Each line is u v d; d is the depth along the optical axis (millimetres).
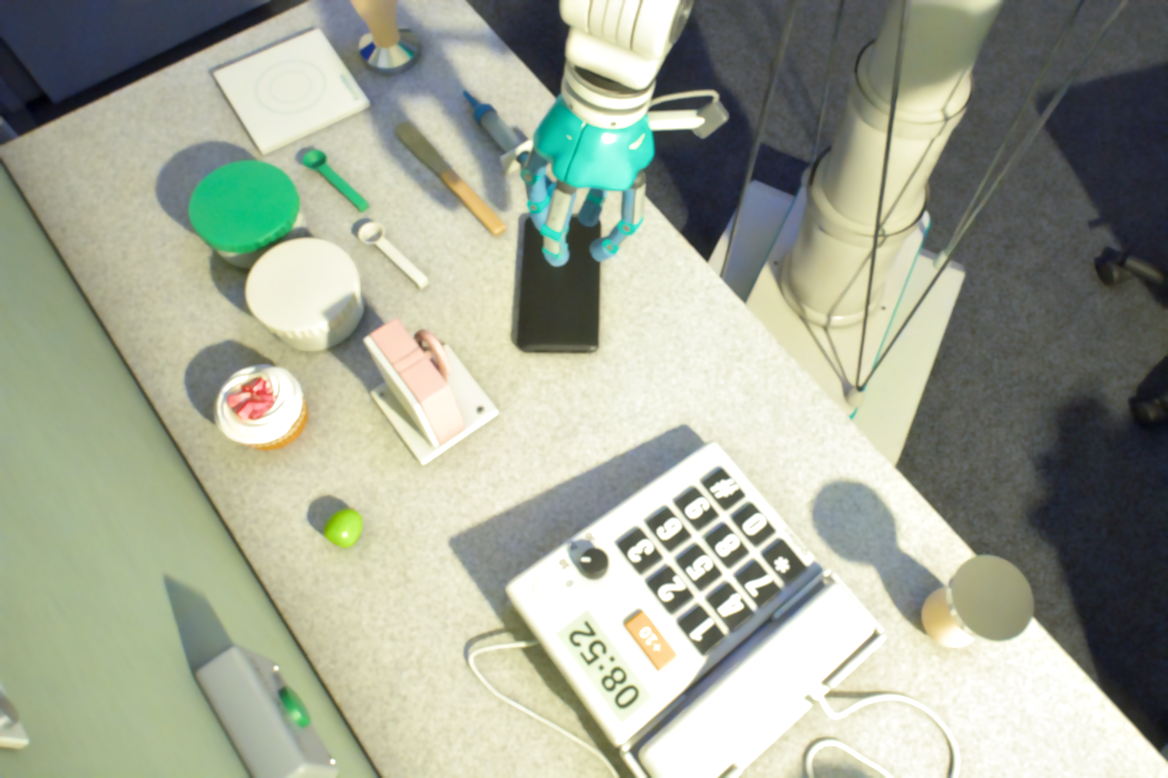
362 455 769
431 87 943
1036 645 740
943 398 1808
